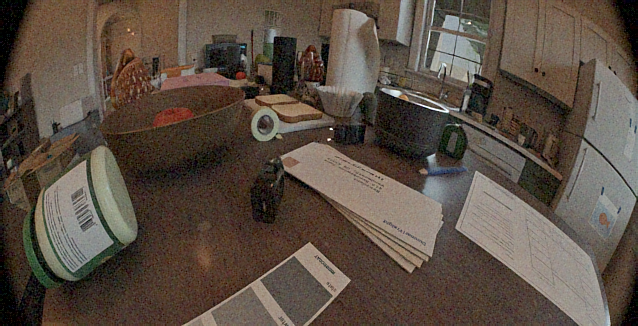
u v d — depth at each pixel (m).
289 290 0.139
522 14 0.769
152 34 3.873
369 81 0.662
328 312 0.129
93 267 0.079
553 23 0.543
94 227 0.075
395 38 1.876
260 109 0.330
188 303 0.111
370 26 0.554
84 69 0.943
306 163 0.291
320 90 0.532
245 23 2.144
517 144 0.962
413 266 0.167
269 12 2.256
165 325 0.091
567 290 0.100
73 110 0.817
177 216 0.177
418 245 0.181
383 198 0.242
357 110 0.659
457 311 0.127
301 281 0.147
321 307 0.131
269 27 2.360
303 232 0.193
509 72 1.044
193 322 0.100
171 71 0.662
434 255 0.181
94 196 0.077
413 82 2.144
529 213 0.260
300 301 0.133
